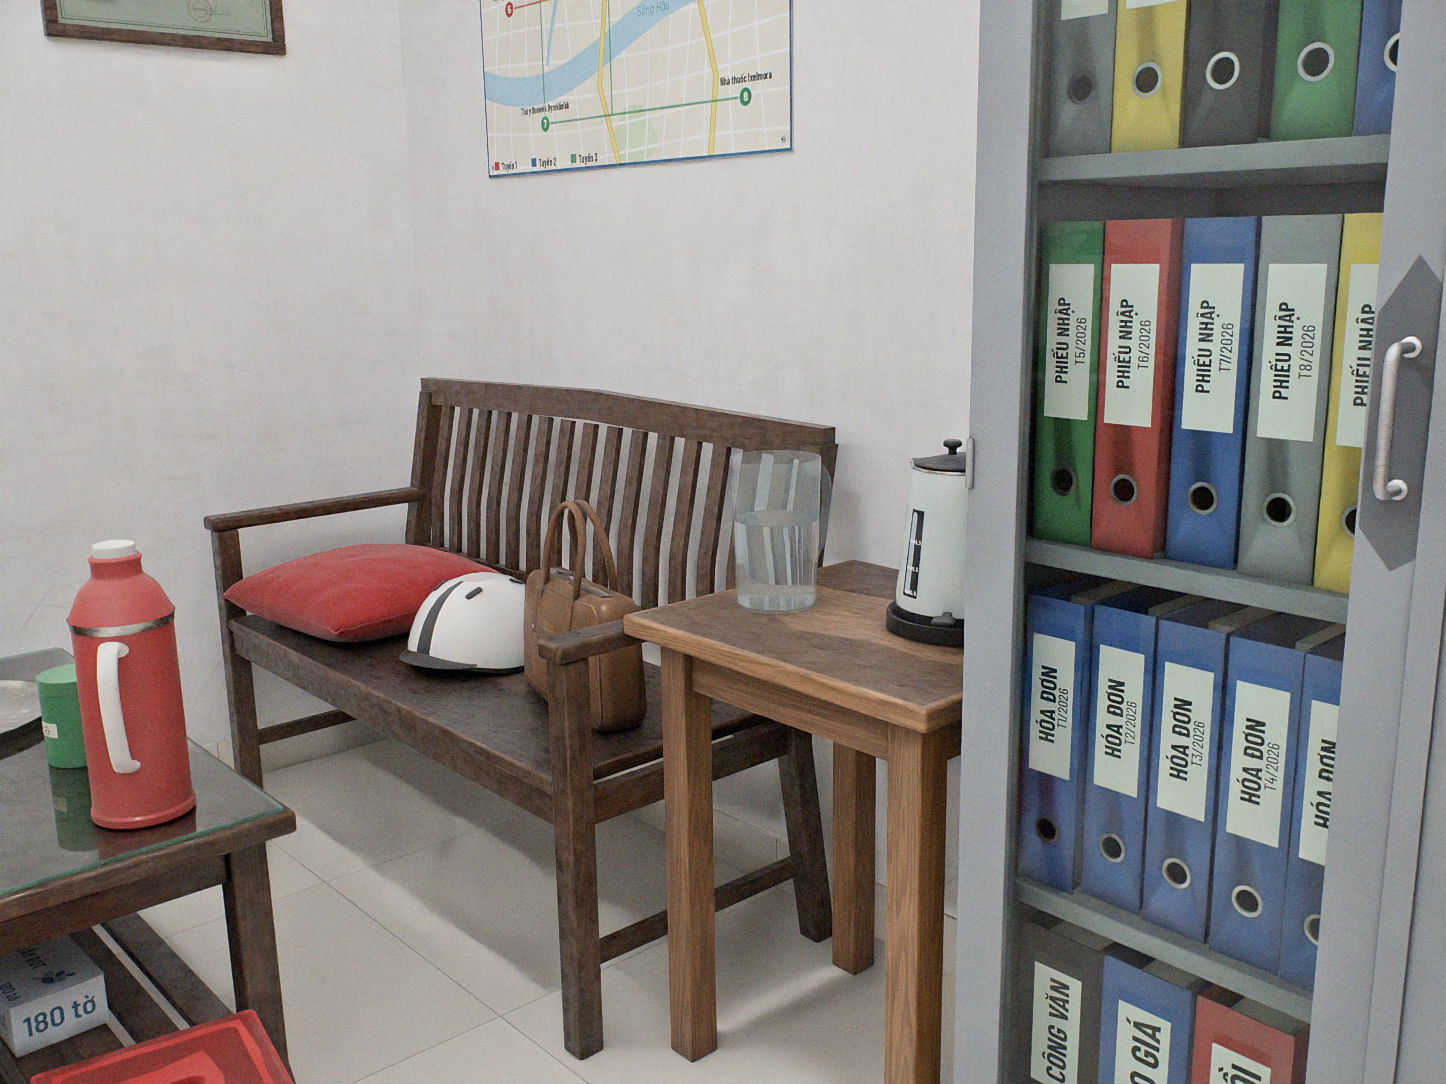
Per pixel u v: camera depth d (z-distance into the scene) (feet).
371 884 8.062
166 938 7.466
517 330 9.120
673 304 7.837
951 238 6.249
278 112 9.163
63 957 5.790
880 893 7.263
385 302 9.908
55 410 8.505
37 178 8.233
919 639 5.405
